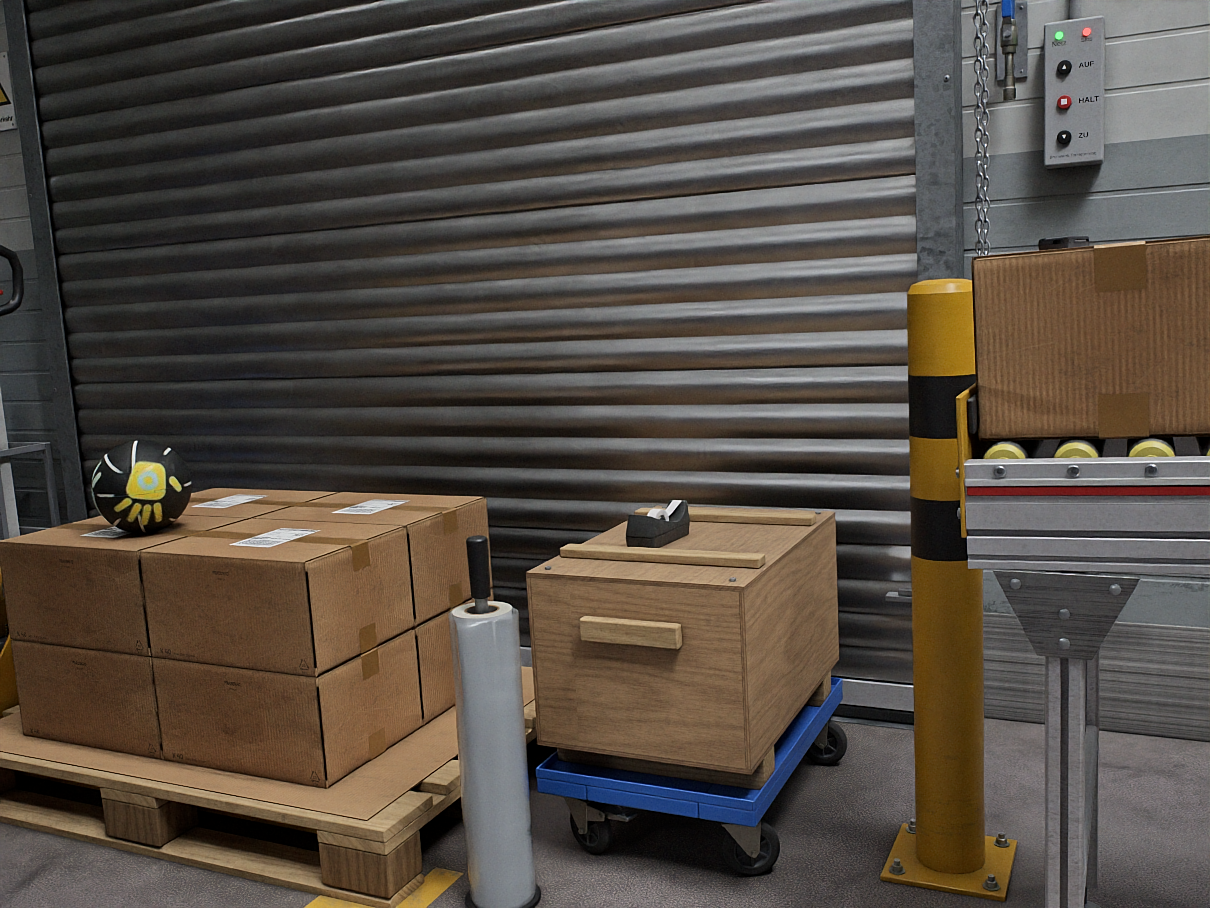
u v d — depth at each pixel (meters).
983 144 2.222
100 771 2.184
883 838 2.043
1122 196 2.281
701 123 2.542
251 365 3.207
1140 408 1.220
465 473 2.952
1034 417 1.268
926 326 1.773
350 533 2.201
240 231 3.151
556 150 2.696
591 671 1.941
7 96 3.594
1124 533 1.196
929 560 1.828
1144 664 2.398
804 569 2.119
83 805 2.321
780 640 1.982
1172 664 2.374
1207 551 1.158
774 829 2.099
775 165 2.475
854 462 2.501
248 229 3.137
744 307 2.556
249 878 2.026
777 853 1.931
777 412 2.561
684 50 2.531
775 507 2.607
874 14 2.338
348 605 2.085
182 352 3.319
